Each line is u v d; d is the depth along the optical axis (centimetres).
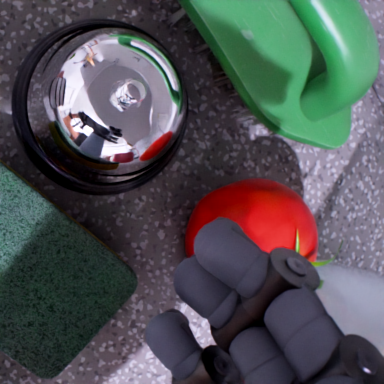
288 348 7.2
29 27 20.6
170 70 16.7
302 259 8.1
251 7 17.2
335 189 22.1
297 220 16.4
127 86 15.0
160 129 16.9
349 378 5.8
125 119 16.6
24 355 19.7
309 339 6.8
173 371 10.3
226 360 10.0
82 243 19.0
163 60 16.6
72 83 16.6
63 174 20.3
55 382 23.4
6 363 23.2
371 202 22.3
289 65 17.6
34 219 18.8
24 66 20.2
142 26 20.7
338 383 5.9
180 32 20.7
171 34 20.8
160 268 22.5
